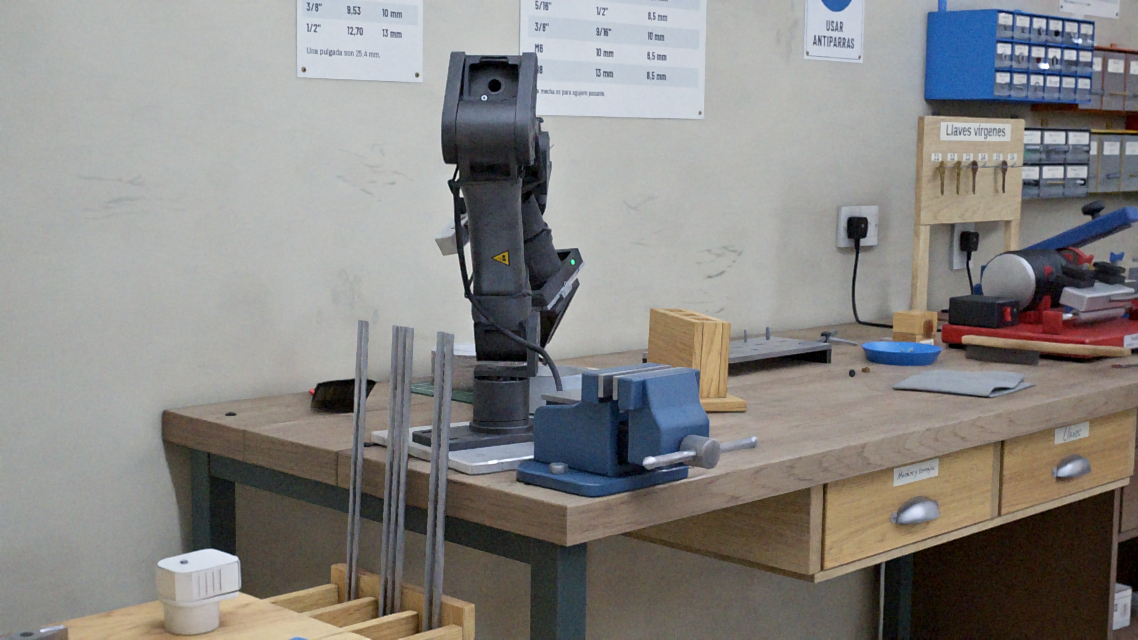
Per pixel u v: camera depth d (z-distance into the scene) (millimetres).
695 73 2636
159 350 1971
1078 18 3535
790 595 2965
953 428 1976
